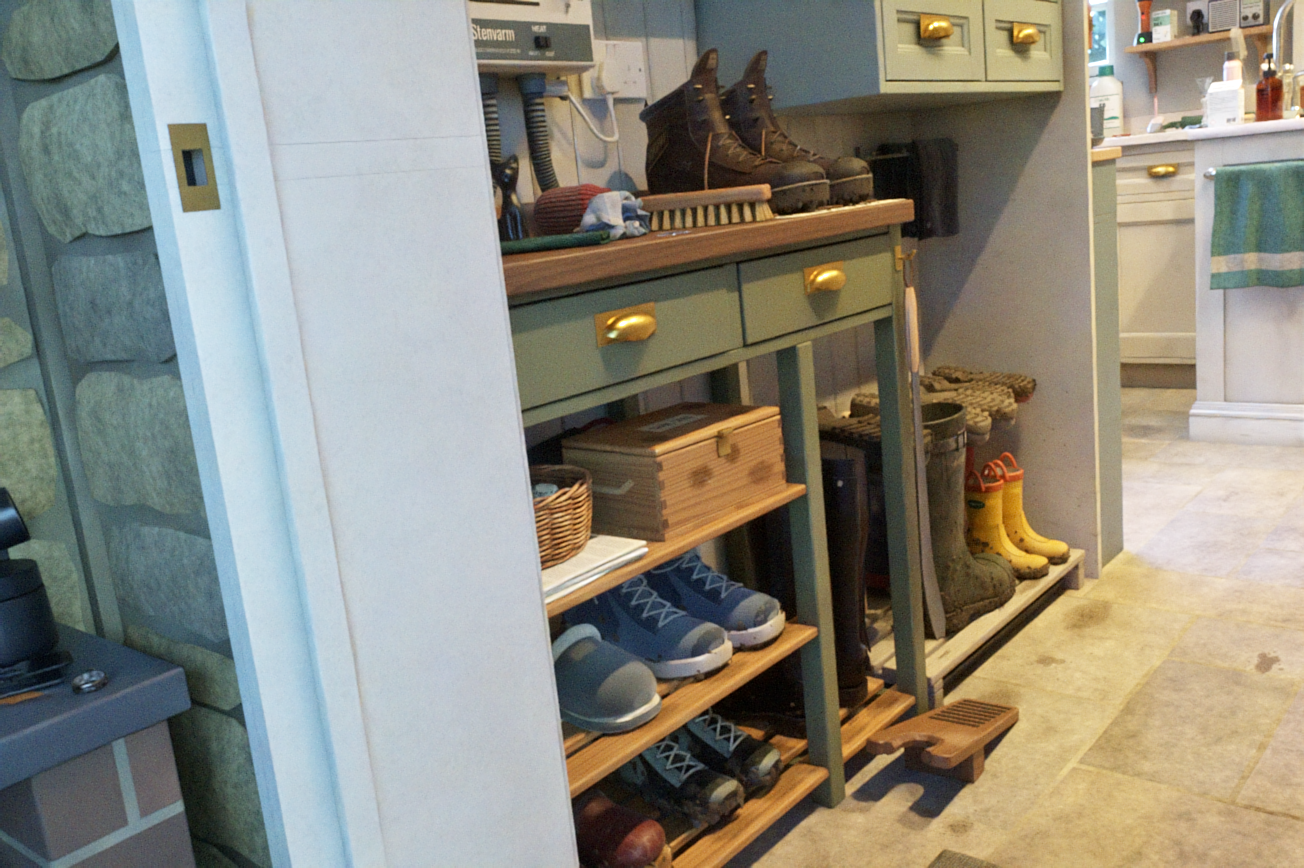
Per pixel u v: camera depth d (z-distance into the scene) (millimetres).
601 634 1597
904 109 2375
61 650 943
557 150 1714
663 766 1598
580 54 1600
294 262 899
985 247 2488
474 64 1033
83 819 839
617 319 1268
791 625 1664
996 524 2356
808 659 1671
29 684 863
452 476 1032
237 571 877
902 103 2119
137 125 826
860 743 1762
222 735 984
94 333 954
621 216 1400
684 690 1487
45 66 913
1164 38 4418
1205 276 3402
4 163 984
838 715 1699
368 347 956
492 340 1060
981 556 2258
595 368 1258
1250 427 3399
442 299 1013
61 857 828
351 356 944
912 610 1862
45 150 935
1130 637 2184
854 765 1823
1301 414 3309
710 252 1368
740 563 2068
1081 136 2310
